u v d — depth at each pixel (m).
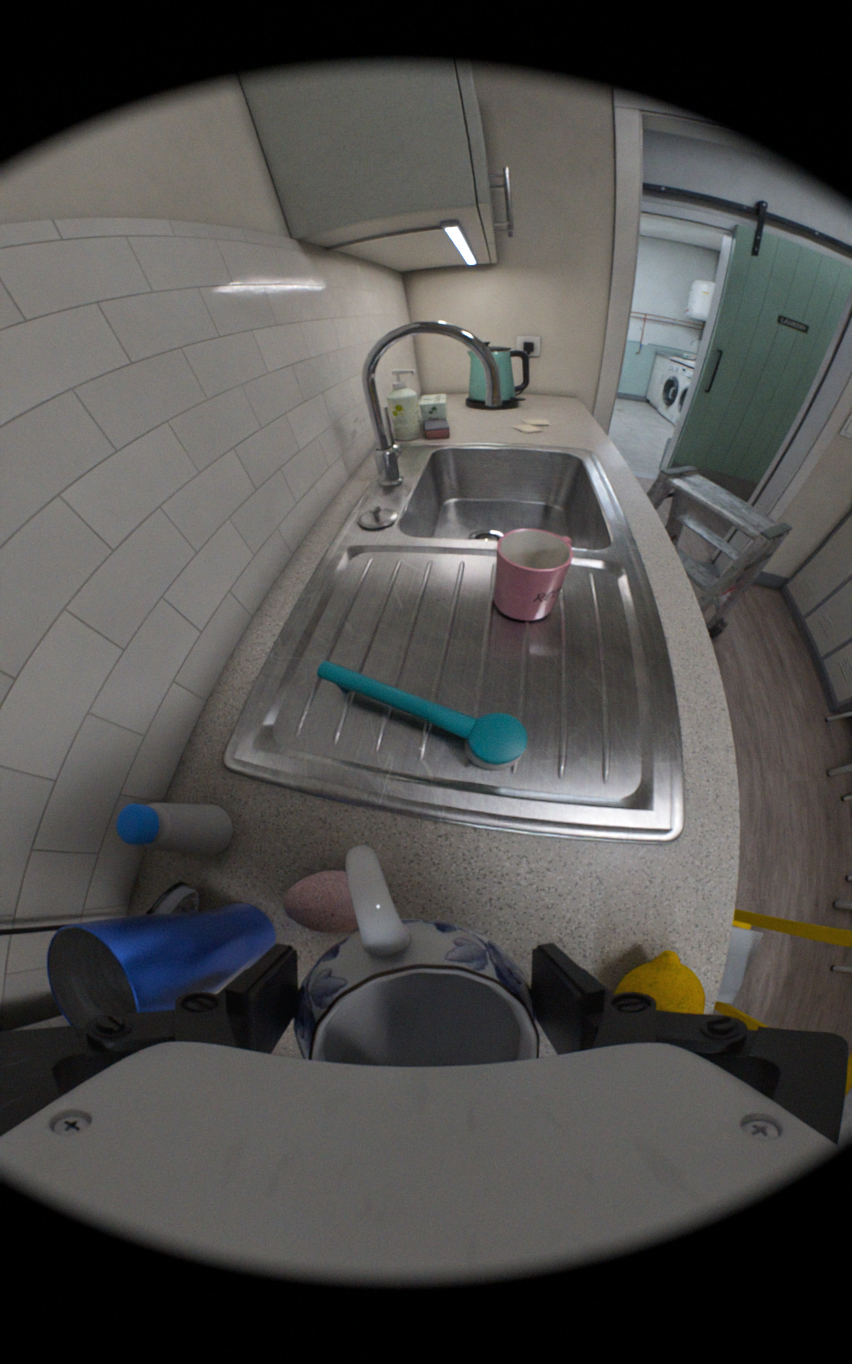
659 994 0.126
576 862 0.240
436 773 0.309
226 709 0.378
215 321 0.217
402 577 0.454
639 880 0.218
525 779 0.292
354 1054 0.074
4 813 0.154
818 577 0.997
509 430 0.716
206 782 0.331
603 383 0.803
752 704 1.053
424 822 0.282
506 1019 0.081
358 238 0.260
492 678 0.352
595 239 0.333
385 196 0.149
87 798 0.231
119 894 0.249
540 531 0.331
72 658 0.216
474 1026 0.087
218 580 0.375
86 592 0.219
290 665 0.396
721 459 1.586
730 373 1.016
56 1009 0.130
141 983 0.096
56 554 0.185
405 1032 0.093
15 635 0.166
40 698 0.191
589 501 0.545
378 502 0.565
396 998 0.115
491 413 0.815
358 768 0.318
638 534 0.438
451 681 0.358
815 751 0.868
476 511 0.768
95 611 0.231
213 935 0.173
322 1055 0.050
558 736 0.308
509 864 0.250
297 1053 0.167
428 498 0.680
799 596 1.146
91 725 0.239
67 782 0.213
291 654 0.403
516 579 0.323
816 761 0.847
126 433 0.202
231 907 0.234
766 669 1.113
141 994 0.091
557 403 0.852
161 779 0.323
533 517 0.728
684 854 0.220
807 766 0.852
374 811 0.294
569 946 0.201
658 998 0.124
